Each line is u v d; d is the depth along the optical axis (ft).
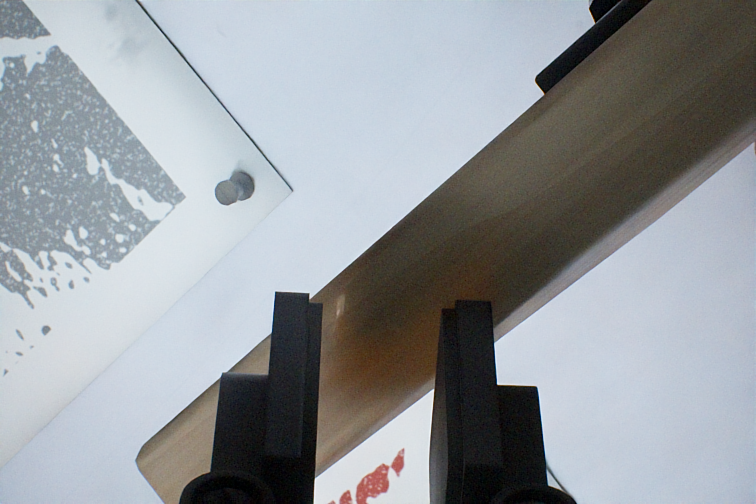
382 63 1.970
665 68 0.941
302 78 2.009
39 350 2.198
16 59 2.123
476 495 0.865
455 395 0.902
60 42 2.099
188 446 1.092
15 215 2.169
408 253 1.014
